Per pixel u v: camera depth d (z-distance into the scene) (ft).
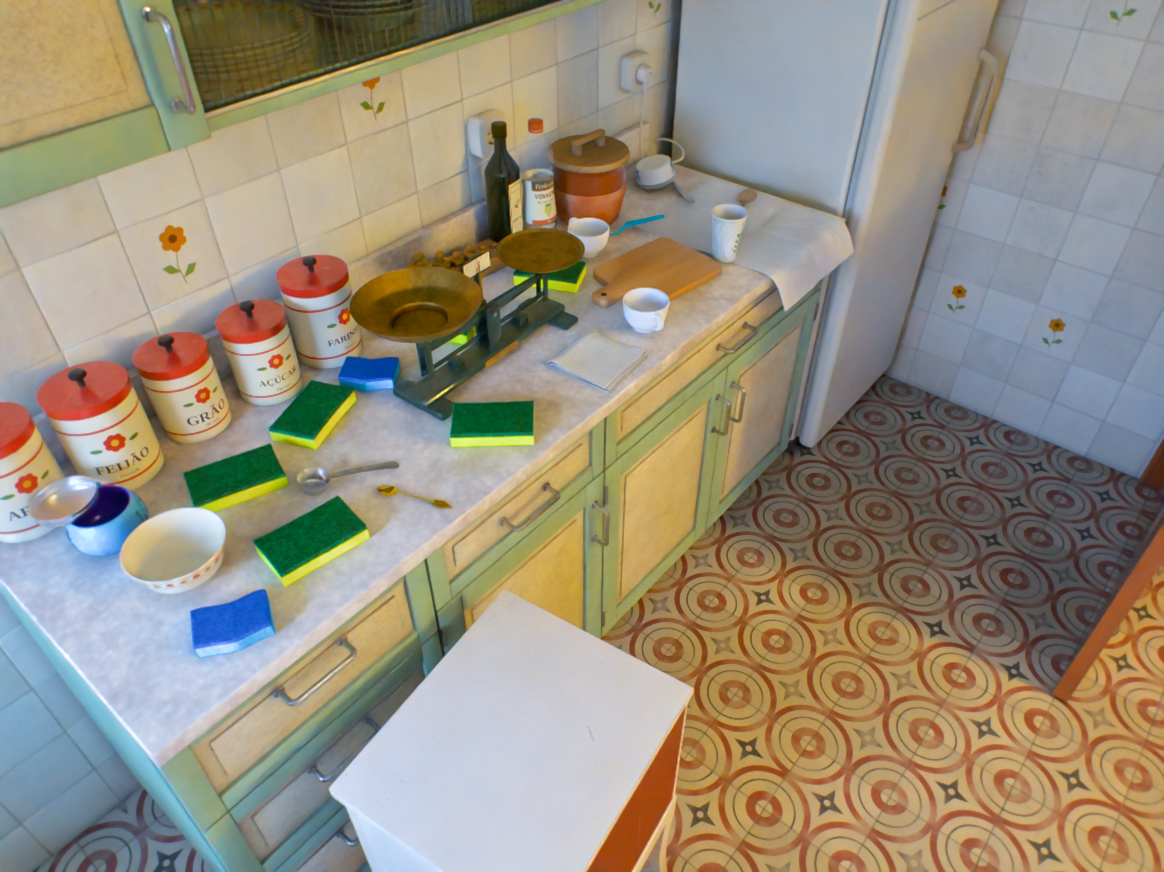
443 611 4.673
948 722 6.557
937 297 9.004
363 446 4.671
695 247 6.350
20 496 3.990
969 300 8.790
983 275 8.558
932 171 7.657
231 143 4.632
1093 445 8.722
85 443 4.146
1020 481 8.575
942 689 6.776
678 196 7.012
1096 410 8.514
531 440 4.648
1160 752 6.367
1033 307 8.397
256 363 4.736
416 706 4.119
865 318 7.989
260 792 4.082
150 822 5.988
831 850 5.830
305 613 3.817
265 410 4.910
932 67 6.521
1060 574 7.662
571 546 5.597
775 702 6.691
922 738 6.459
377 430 4.773
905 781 6.201
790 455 8.877
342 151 5.208
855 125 6.510
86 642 3.702
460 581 4.680
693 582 7.603
